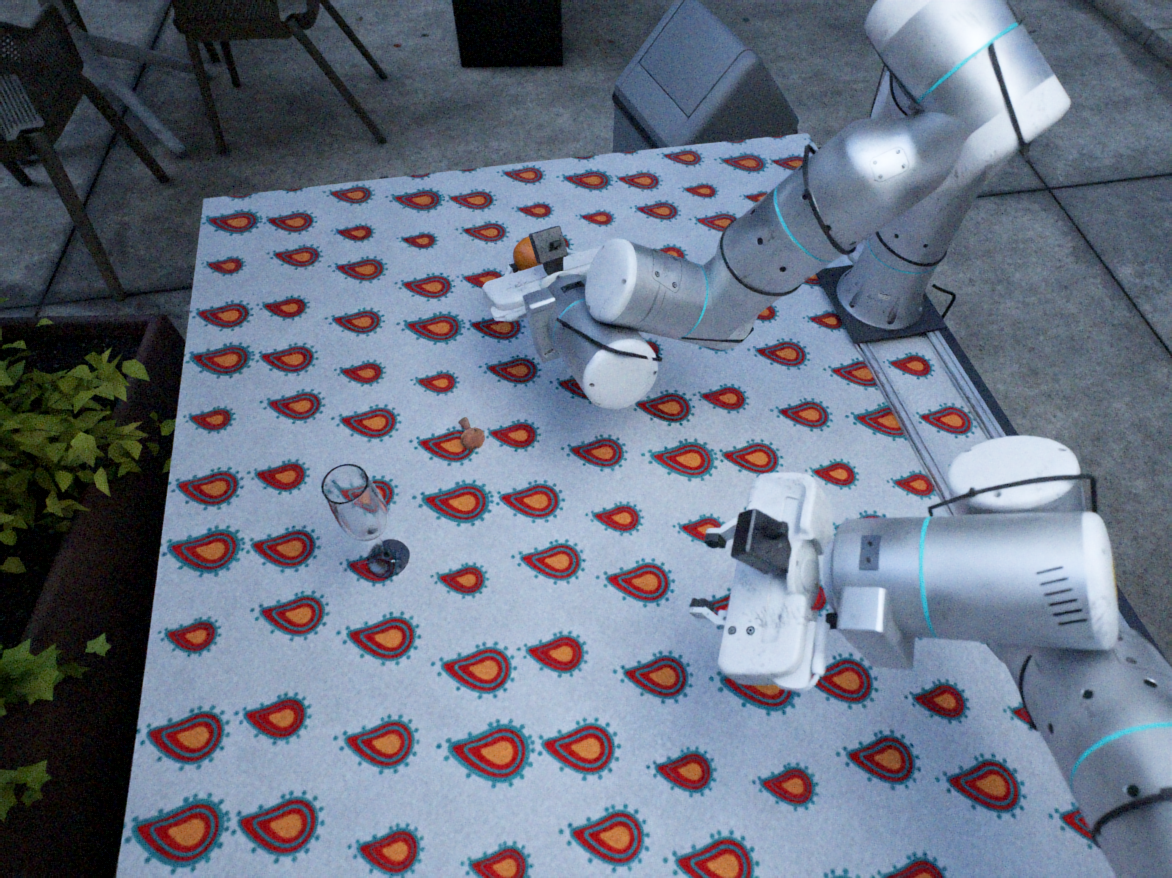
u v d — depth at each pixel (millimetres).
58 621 1210
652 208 1412
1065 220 2612
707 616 651
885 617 527
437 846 785
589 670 901
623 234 1364
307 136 2666
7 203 2378
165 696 859
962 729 883
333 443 1070
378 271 1277
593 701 880
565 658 908
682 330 854
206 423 1079
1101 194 2712
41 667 1000
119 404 1421
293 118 2725
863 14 3426
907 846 808
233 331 1183
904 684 910
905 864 798
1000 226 2573
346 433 1081
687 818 813
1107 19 3516
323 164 2577
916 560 530
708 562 992
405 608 934
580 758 843
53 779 1190
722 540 701
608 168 1477
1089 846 818
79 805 1249
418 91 2868
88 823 1271
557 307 901
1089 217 2630
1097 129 2963
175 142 2516
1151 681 478
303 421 1090
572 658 909
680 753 852
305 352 1165
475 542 992
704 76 1608
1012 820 828
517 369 1167
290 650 896
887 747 866
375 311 1223
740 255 772
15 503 1252
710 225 1392
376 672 887
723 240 795
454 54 3038
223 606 924
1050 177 2758
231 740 835
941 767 857
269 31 2289
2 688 971
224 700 859
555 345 908
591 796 821
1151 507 1931
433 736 849
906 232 1076
